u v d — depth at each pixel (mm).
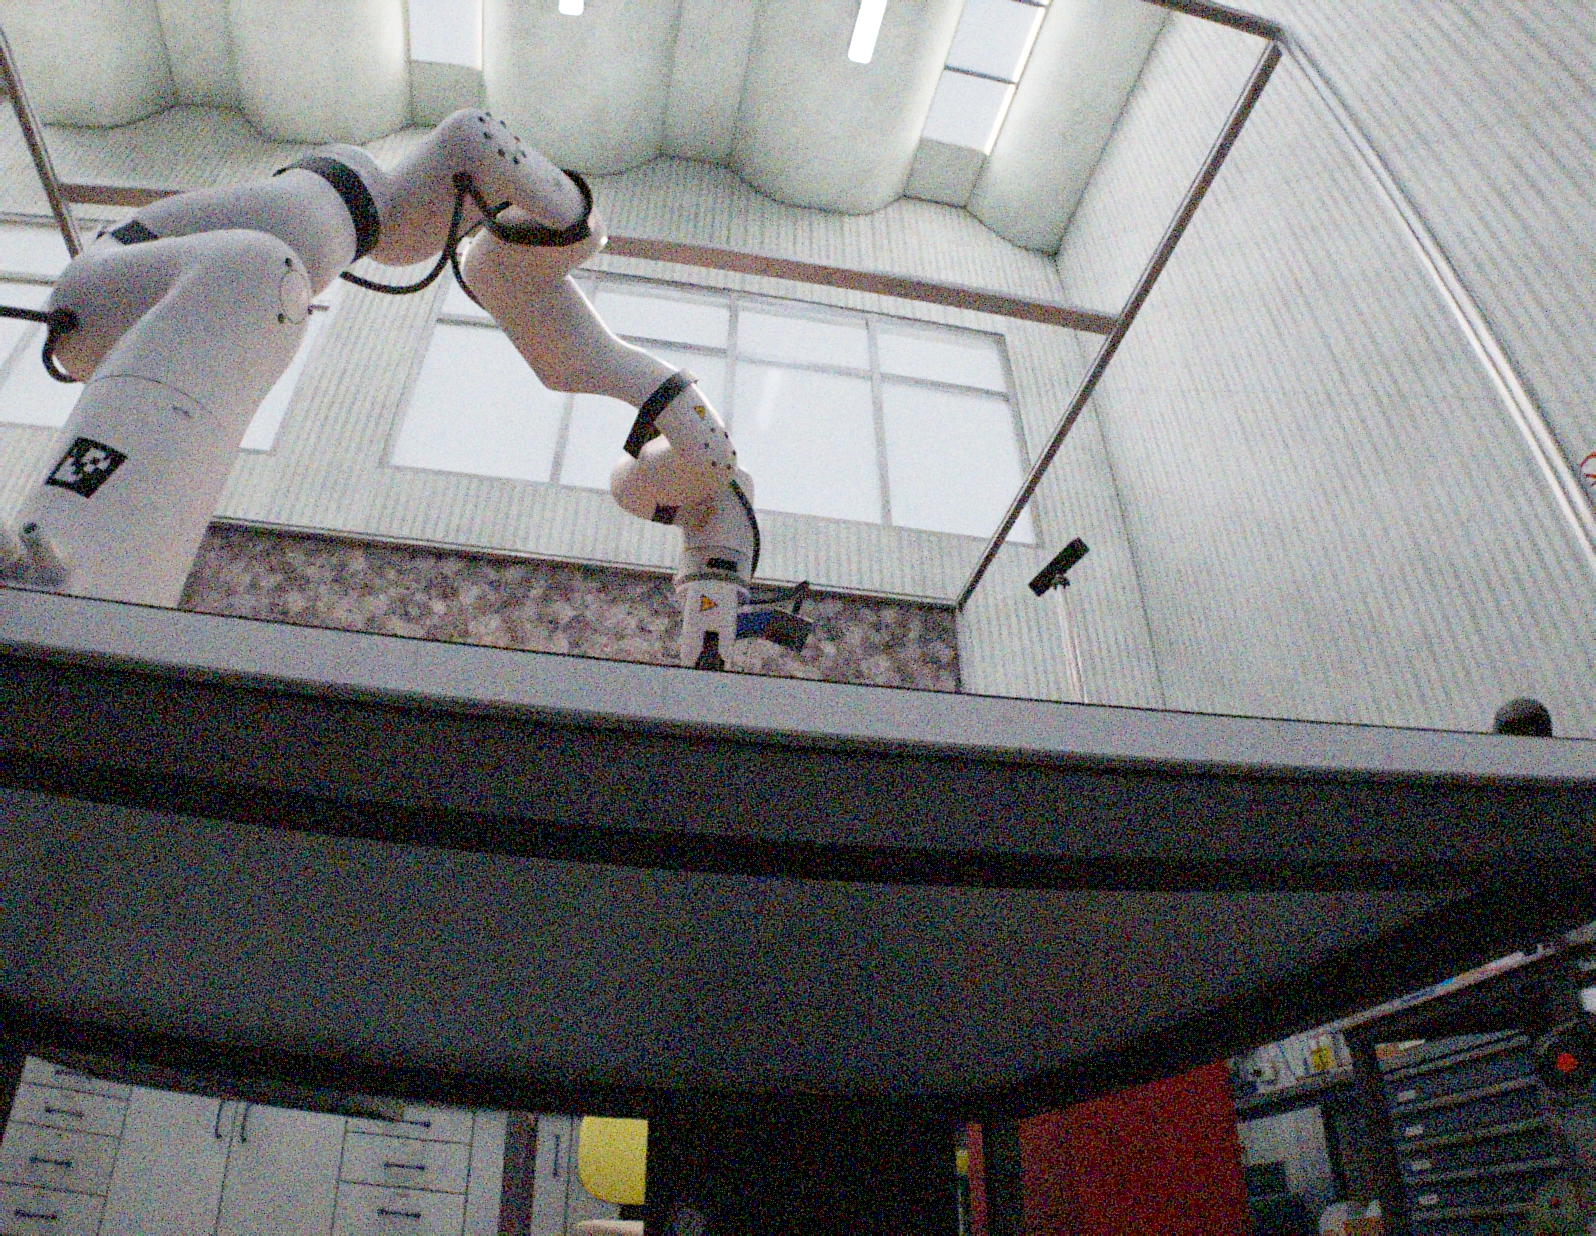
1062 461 6643
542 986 830
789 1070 1232
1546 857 466
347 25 6346
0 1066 1202
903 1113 1452
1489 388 3473
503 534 5418
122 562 440
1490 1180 2351
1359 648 4099
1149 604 5998
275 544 1856
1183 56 6062
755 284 7042
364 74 6726
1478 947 649
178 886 635
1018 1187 1412
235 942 761
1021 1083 1385
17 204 6142
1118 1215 1957
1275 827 446
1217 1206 1997
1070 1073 1246
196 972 881
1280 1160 3998
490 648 411
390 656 399
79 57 6280
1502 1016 2240
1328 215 4529
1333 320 4461
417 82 7123
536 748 400
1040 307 1458
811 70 6740
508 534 5420
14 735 352
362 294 6250
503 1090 1360
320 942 739
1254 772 459
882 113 7021
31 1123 2877
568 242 876
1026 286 7710
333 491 5342
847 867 423
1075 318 1474
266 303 558
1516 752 490
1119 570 6187
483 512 5477
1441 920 690
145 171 6561
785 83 6912
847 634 2004
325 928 701
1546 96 3202
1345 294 4379
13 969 975
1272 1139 4093
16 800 514
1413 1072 2692
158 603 461
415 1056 1244
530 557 1937
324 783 373
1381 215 4139
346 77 6659
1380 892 644
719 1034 1008
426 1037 1100
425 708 401
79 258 560
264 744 376
